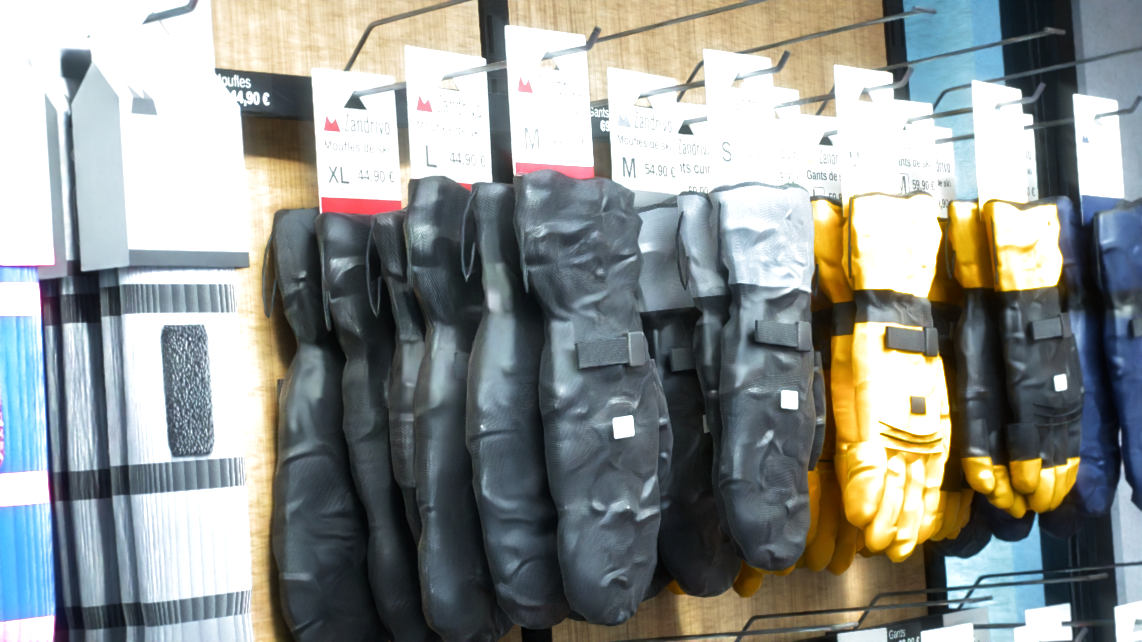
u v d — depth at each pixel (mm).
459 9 2063
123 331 1452
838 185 2365
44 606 1382
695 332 1916
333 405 1828
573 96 1778
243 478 1511
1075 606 2945
